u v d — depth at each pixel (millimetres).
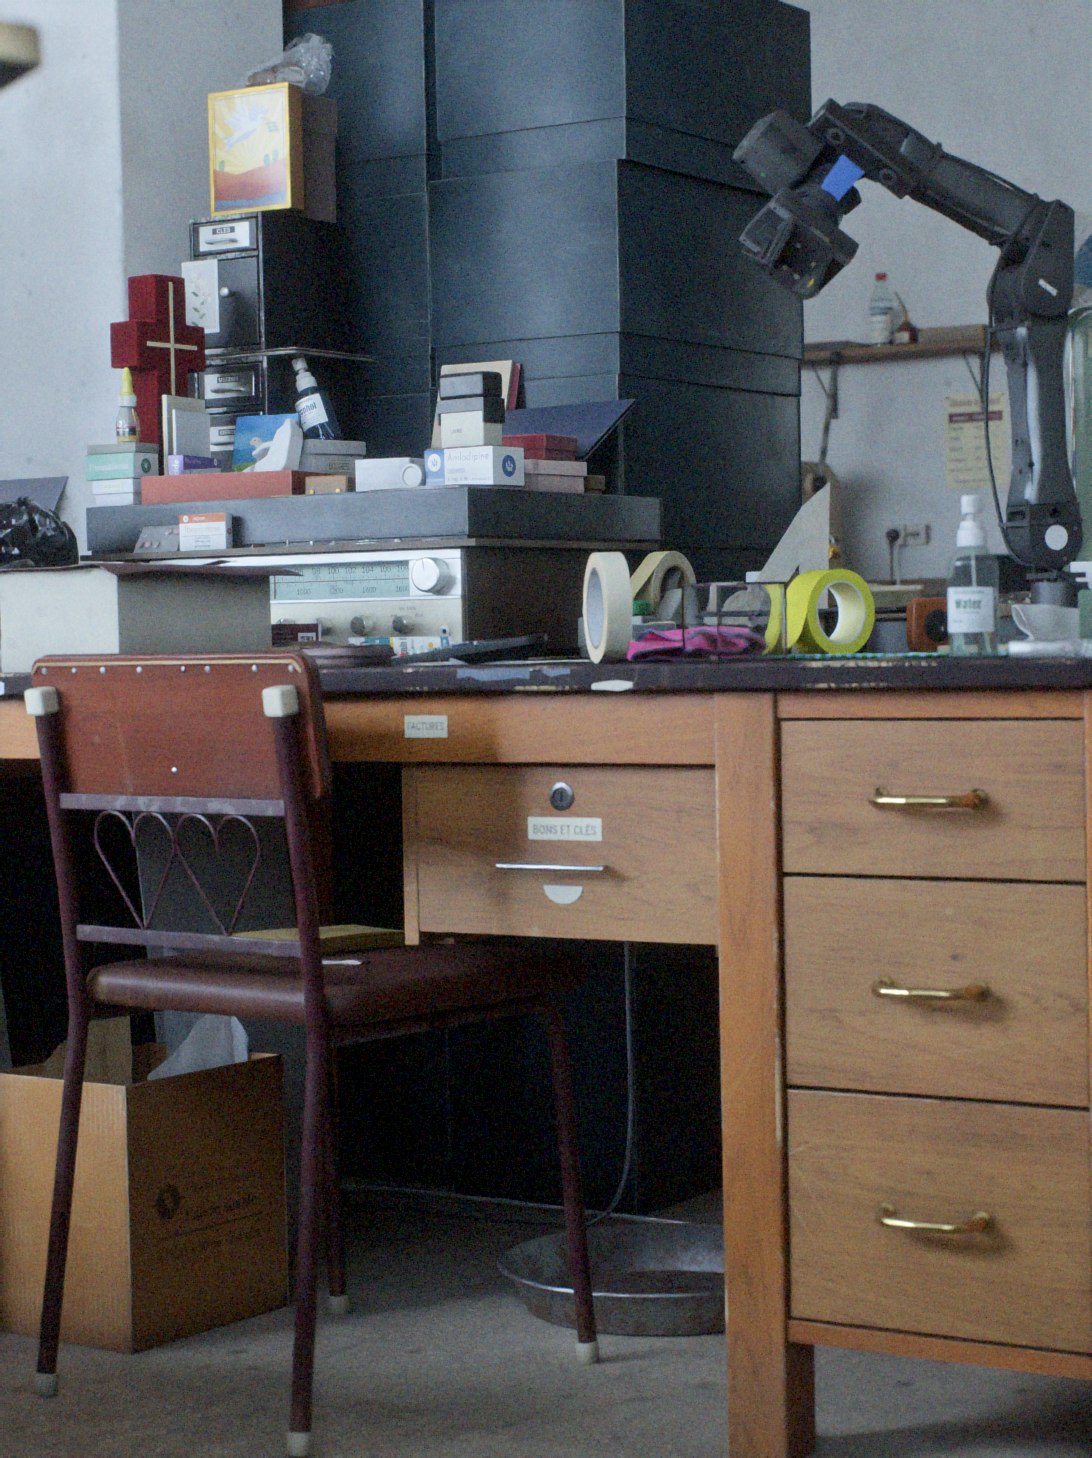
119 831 3769
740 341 4118
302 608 3488
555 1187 3949
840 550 8865
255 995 2889
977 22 8956
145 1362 3161
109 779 2980
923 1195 2630
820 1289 2690
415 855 2945
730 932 2717
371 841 4175
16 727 3198
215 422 3890
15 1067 3341
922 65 9061
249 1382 3067
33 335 3953
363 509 3460
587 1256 3110
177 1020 3478
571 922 2842
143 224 3900
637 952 3857
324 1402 2981
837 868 2663
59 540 3525
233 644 3259
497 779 2882
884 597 8510
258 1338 3259
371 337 4138
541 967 3047
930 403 9093
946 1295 2622
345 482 3569
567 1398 2977
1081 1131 2545
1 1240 3305
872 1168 2657
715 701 2716
